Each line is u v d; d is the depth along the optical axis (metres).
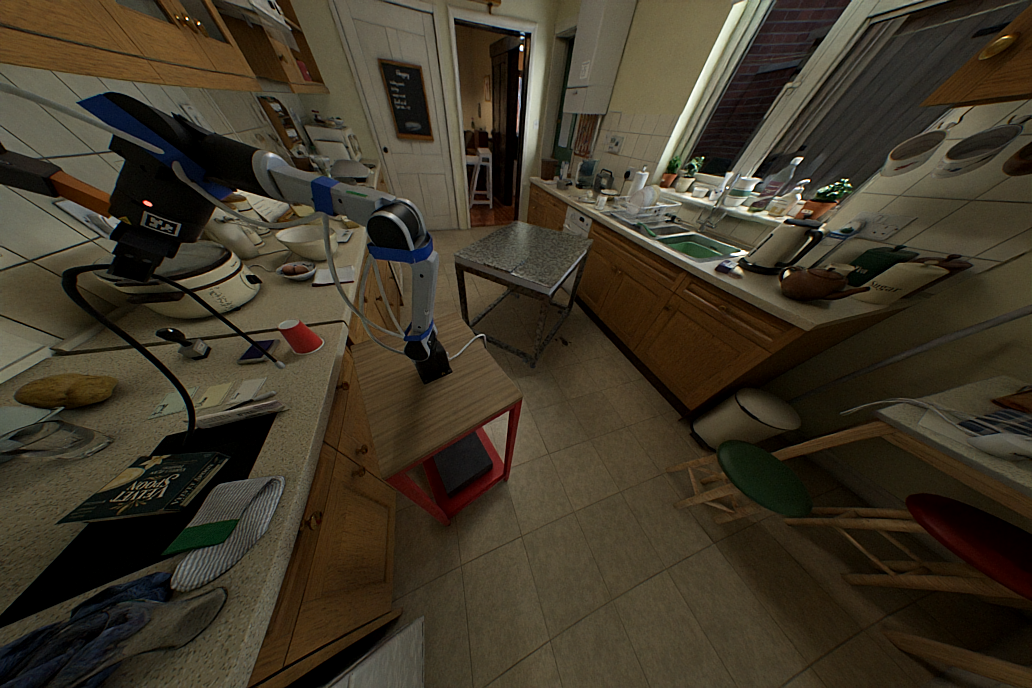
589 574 1.065
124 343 0.719
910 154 1.027
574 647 0.936
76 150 0.843
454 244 3.549
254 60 1.602
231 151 0.320
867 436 0.930
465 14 2.600
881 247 1.138
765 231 1.457
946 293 1.085
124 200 0.334
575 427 1.542
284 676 0.460
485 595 1.005
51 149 0.800
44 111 0.821
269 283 0.971
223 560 0.408
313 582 0.538
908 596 1.146
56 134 0.821
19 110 0.782
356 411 0.884
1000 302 1.023
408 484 0.571
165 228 0.353
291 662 0.474
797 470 1.450
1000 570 0.859
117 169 0.912
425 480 1.281
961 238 1.045
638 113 2.062
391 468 0.493
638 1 1.972
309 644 0.514
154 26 0.840
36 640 0.361
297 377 0.658
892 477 1.292
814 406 1.437
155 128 0.305
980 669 0.921
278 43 1.694
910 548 1.259
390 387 0.633
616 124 2.267
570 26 2.637
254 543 0.420
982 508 1.152
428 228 3.823
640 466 1.394
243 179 0.332
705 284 1.282
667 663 0.936
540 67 3.023
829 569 1.166
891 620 1.091
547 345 2.083
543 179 2.793
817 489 1.389
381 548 0.870
